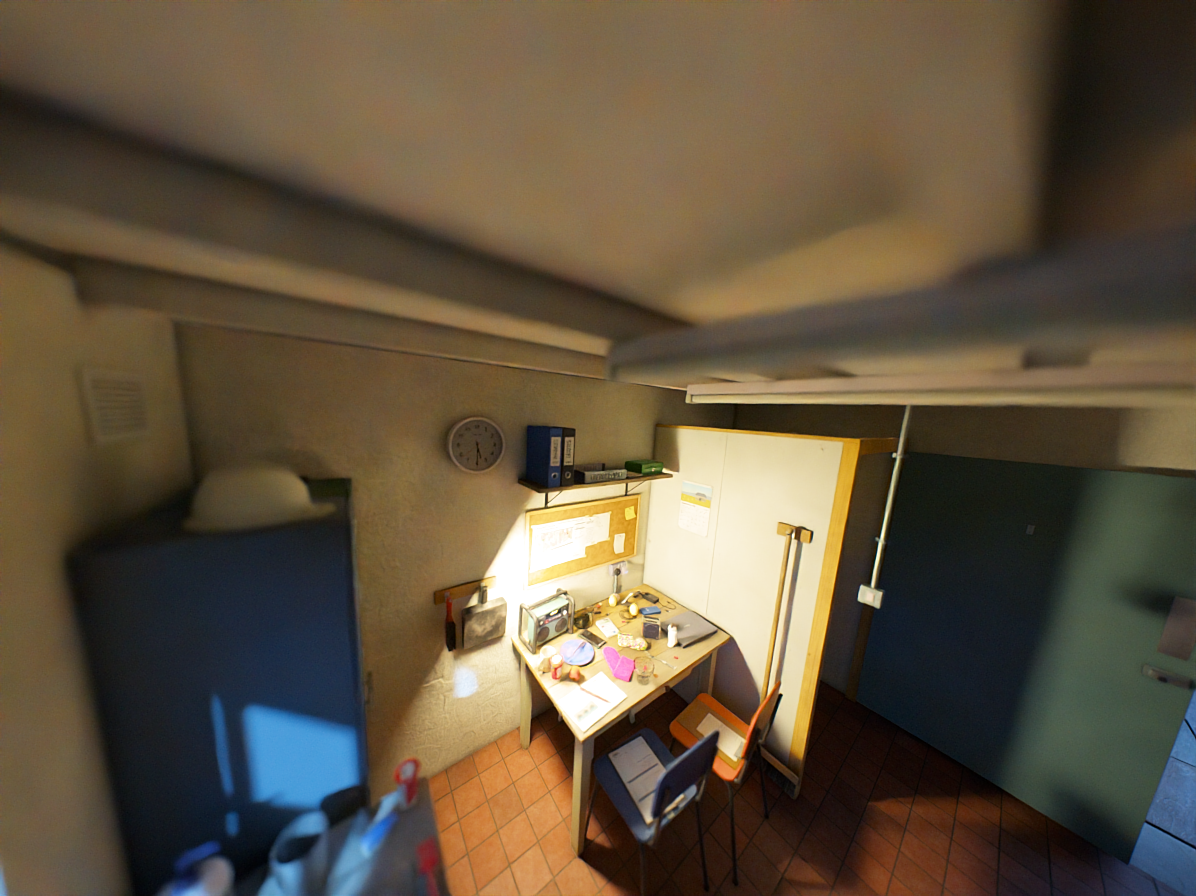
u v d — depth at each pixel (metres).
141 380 0.854
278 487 0.839
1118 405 1.588
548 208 0.436
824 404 2.573
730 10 0.216
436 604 1.683
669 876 1.488
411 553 1.590
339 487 1.200
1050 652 1.720
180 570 0.701
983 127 0.184
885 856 1.596
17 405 0.542
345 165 0.376
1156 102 0.260
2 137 0.308
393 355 1.421
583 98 0.281
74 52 0.265
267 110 0.309
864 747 2.135
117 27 0.245
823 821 1.724
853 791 1.874
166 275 0.740
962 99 0.169
